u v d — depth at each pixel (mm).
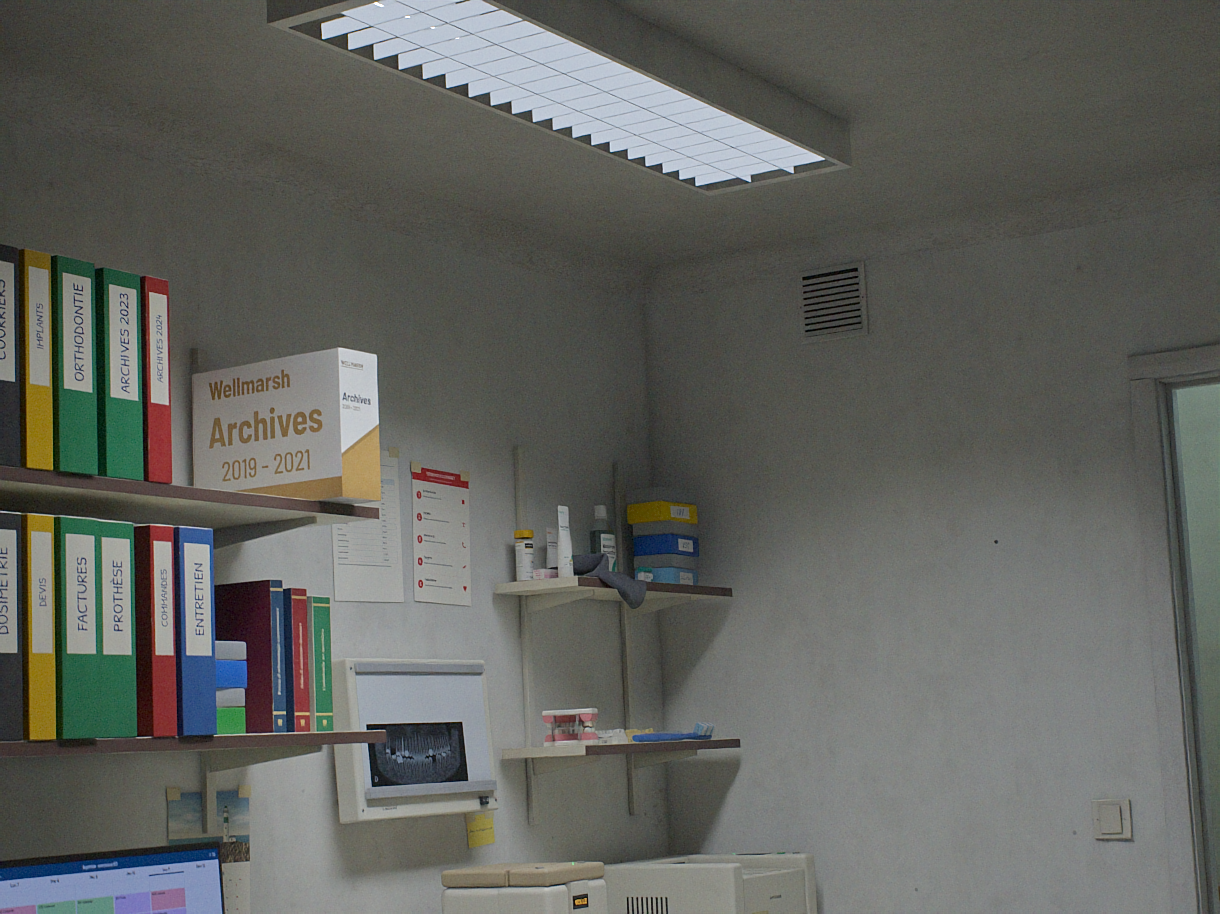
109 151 3628
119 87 3520
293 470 3558
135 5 3145
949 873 4551
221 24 3243
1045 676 4475
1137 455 4398
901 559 4675
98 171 3601
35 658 2964
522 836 4430
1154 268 4428
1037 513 4517
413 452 4259
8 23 3196
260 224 3940
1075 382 4498
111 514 3416
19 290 3030
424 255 4365
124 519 3492
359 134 3848
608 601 4814
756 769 4820
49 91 3484
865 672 4697
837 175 4283
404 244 4311
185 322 3740
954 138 4055
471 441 4432
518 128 3857
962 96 3789
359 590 4062
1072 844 4412
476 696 4243
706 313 4998
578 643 4690
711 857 4739
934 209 4599
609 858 4700
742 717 4851
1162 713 4322
